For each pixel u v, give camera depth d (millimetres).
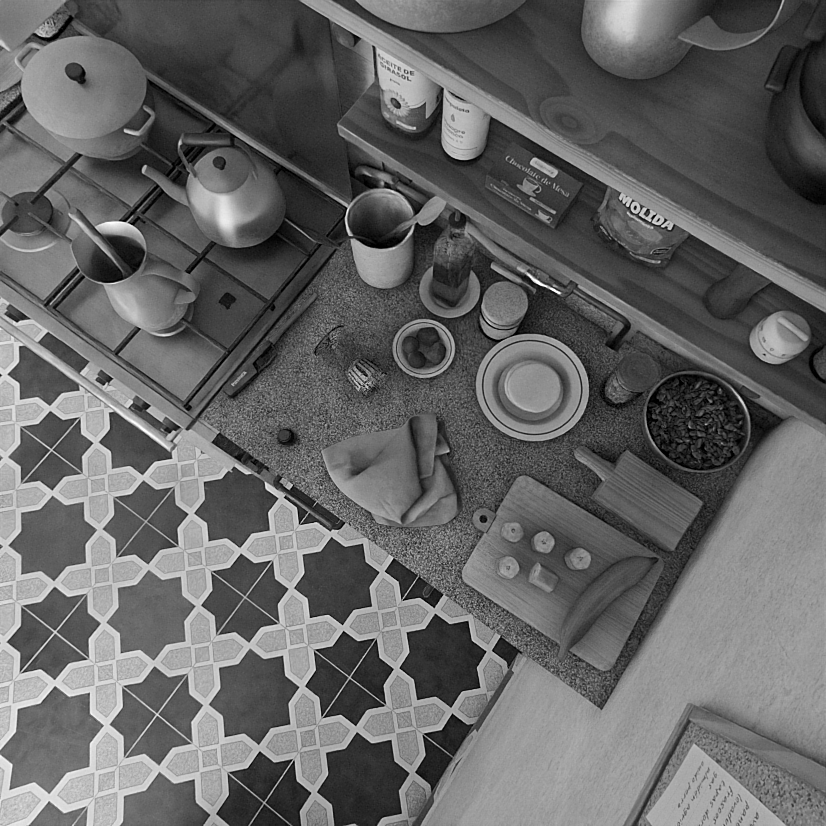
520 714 1581
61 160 1376
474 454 1235
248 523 2086
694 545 1196
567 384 1261
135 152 1417
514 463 1232
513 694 1770
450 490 1178
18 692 1953
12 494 2104
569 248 929
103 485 2114
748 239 554
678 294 912
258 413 1253
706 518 1209
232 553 2061
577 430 1251
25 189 1389
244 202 1229
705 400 1184
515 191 917
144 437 2157
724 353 890
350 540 2075
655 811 748
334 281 1328
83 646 1986
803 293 560
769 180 570
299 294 1336
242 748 1916
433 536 1195
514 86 593
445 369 1261
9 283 1335
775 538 931
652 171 571
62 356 2227
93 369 1965
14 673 1966
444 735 1930
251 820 1869
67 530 2075
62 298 1299
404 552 1187
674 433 1170
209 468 2131
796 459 1036
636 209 825
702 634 952
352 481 1179
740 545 1025
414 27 600
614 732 1019
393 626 2008
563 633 1101
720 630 909
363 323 1304
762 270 566
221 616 2012
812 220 560
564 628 1103
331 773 1901
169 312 1217
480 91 593
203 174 1212
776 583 849
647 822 758
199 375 1288
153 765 1904
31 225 1342
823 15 480
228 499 2106
